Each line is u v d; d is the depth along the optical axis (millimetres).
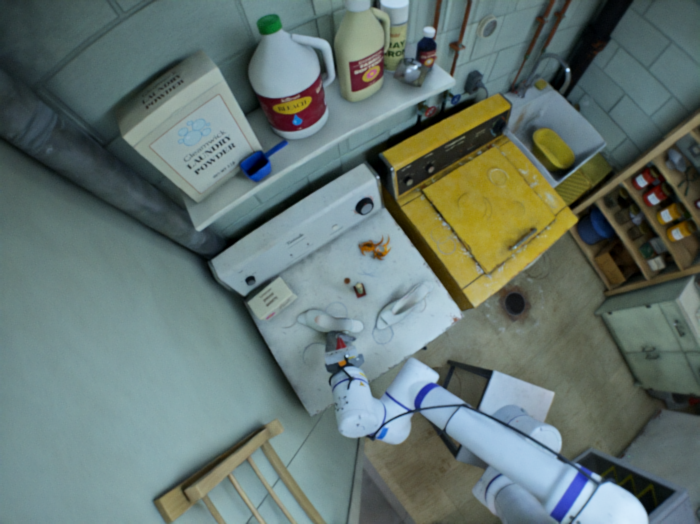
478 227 1119
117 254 583
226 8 433
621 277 1648
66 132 370
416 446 1737
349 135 673
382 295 1097
